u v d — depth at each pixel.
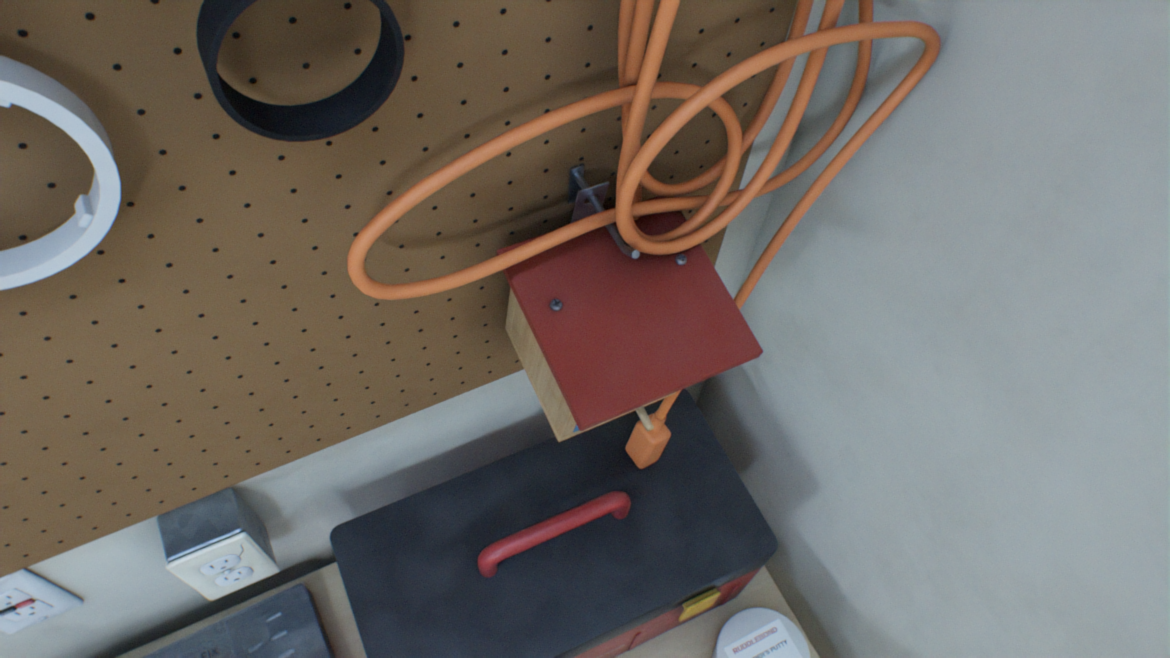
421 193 0.416
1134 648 0.542
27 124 0.344
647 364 0.510
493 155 0.421
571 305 0.521
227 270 0.466
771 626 0.854
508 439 0.928
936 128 0.541
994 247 0.532
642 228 0.552
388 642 0.733
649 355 0.513
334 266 0.505
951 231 0.562
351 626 0.911
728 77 0.409
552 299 0.521
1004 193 0.509
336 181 0.449
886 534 0.783
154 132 0.374
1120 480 0.505
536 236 0.575
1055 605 0.599
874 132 0.598
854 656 0.943
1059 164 0.465
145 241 0.423
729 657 0.836
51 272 0.373
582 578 0.769
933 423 0.656
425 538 0.785
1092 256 0.467
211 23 0.317
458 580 0.765
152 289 0.452
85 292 0.431
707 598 0.786
